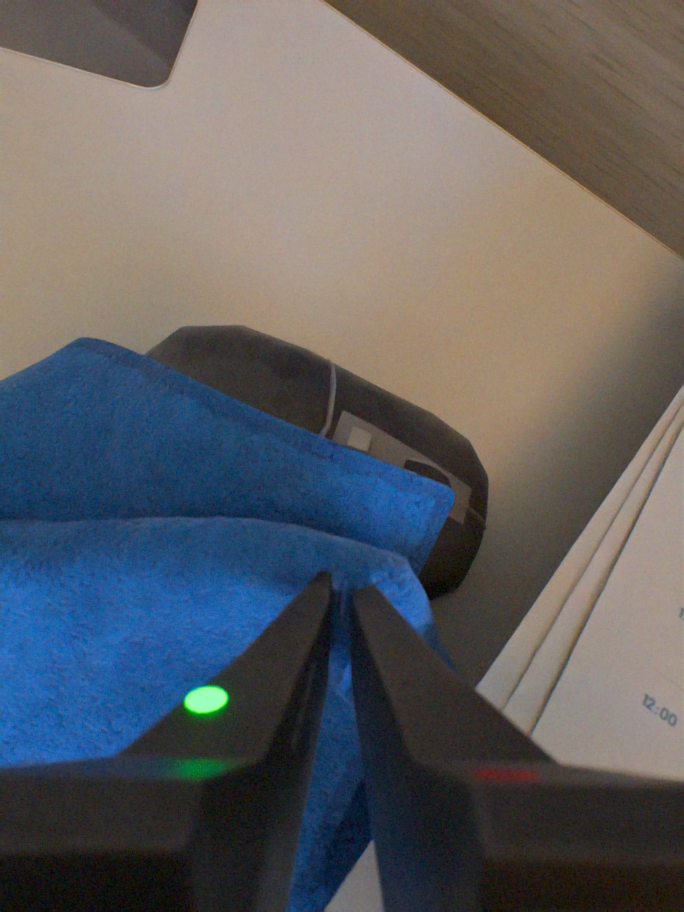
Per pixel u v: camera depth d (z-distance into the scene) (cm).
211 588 12.9
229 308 20.9
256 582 12.7
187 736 7.2
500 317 23.2
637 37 36.2
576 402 22.4
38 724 13.9
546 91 41.4
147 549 12.9
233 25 26.4
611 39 37.1
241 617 13.3
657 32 35.5
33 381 16.4
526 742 7.2
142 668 13.8
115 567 12.8
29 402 16.2
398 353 21.6
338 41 27.5
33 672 13.6
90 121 22.8
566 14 37.7
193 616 13.2
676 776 13.3
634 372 23.5
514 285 24.0
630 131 39.9
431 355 21.9
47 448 16.0
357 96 26.3
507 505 20.2
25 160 21.5
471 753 7.0
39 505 16.2
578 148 42.6
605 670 13.9
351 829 15.3
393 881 8.2
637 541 15.4
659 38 35.6
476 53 42.6
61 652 13.5
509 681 13.5
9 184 21.0
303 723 9.2
